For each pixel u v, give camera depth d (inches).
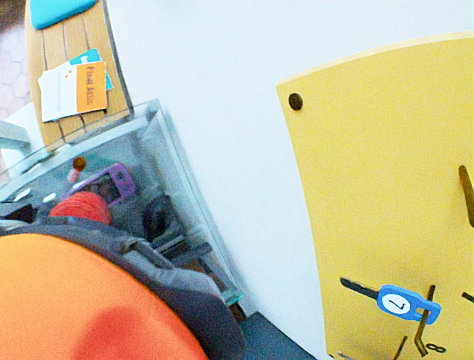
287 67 4.35
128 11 12.73
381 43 2.41
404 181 2.69
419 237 2.69
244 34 4.82
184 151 14.23
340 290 5.31
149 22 9.79
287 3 3.33
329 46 3.25
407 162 2.54
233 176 9.40
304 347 13.19
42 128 19.40
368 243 3.83
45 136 19.87
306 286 8.28
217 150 9.59
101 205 9.53
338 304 5.68
